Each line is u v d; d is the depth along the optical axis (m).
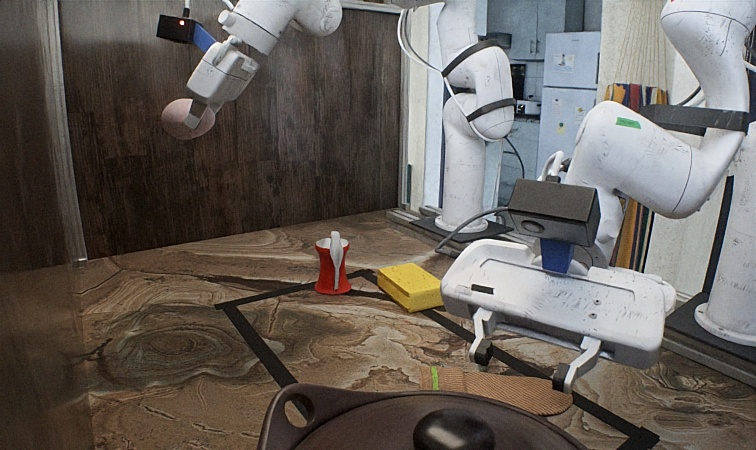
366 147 1.310
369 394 0.394
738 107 0.363
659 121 0.403
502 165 4.401
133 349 0.635
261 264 0.967
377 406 0.360
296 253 1.034
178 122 0.611
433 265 0.976
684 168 0.382
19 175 0.301
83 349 0.606
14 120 0.304
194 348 0.648
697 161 0.383
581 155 0.428
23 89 0.370
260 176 1.153
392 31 1.262
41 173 0.451
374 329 0.718
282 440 0.332
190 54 0.982
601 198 0.439
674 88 1.030
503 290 0.408
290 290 0.848
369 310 0.779
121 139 0.944
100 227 0.961
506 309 0.393
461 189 1.034
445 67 0.972
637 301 0.355
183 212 1.063
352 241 1.118
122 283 0.852
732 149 0.366
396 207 1.426
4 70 0.278
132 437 0.465
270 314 0.757
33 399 0.214
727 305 0.585
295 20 0.634
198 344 0.659
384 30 1.247
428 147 2.340
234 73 0.601
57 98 0.835
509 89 0.922
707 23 0.359
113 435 0.465
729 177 1.191
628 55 1.386
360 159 1.309
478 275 0.431
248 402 0.538
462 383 0.560
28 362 0.223
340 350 0.658
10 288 0.216
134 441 0.459
